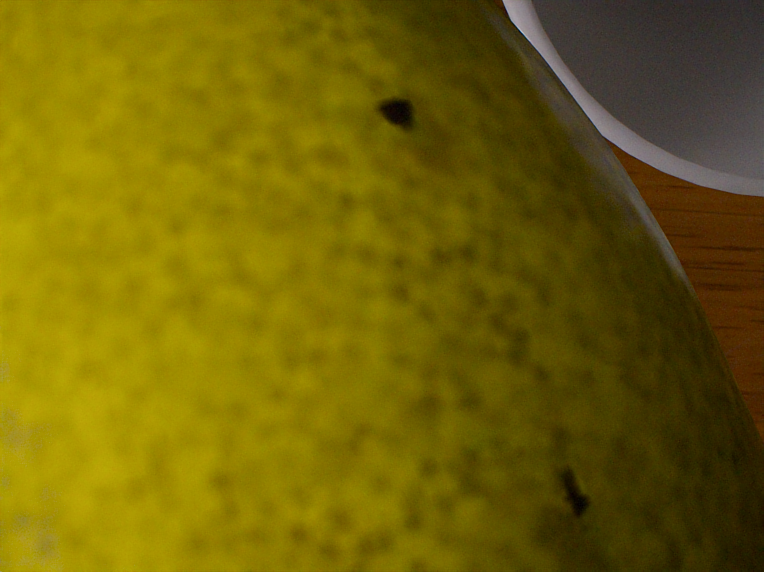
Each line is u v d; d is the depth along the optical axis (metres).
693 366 0.089
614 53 0.233
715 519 0.086
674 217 0.346
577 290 0.085
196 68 0.083
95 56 0.083
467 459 0.080
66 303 0.080
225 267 0.080
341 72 0.084
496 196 0.084
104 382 0.079
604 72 0.223
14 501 0.080
